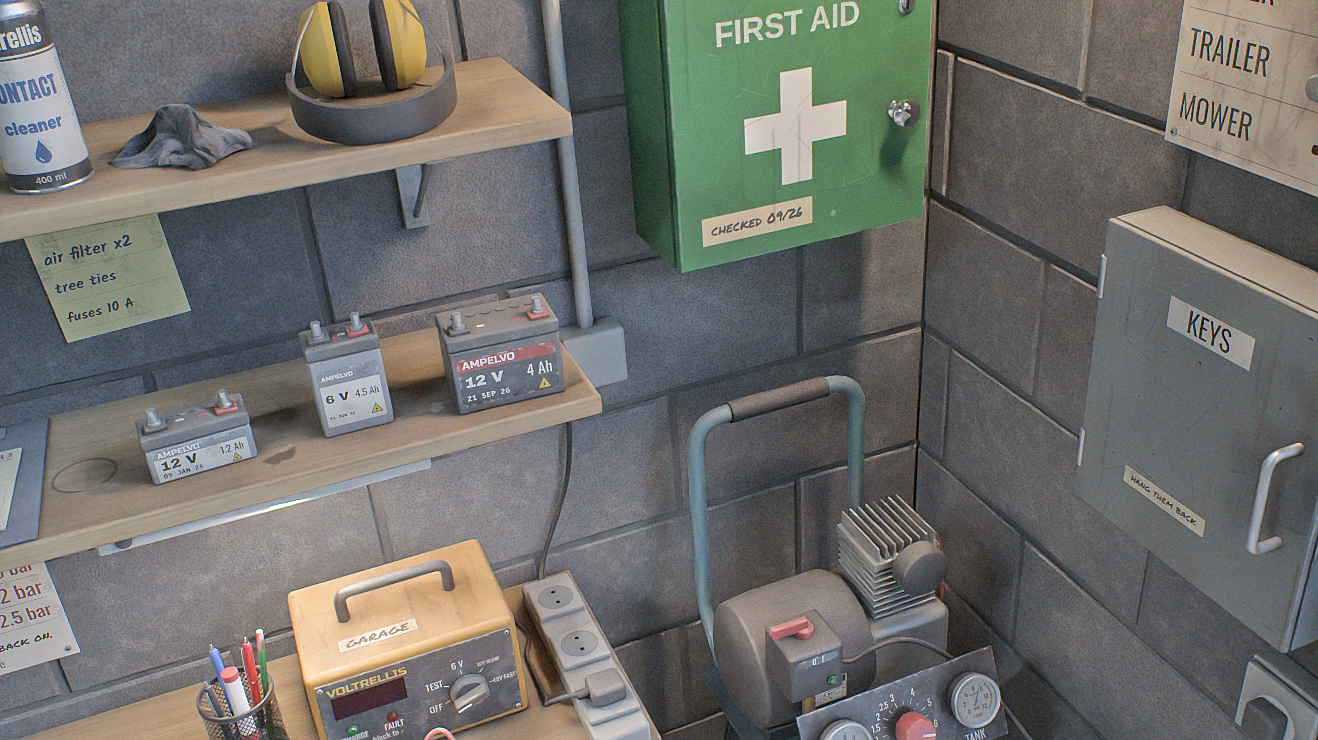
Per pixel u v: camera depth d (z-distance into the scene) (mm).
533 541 1585
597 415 1540
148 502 1103
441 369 1295
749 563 1757
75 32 1119
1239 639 1241
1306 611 1073
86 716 1436
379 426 1197
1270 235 1079
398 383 1273
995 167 1438
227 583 1433
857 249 1585
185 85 1176
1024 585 1601
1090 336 1348
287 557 1450
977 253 1518
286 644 1503
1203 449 1121
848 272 1596
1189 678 1338
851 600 1488
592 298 1460
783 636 1361
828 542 1802
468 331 1173
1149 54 1162
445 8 1243
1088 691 1520
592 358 1445
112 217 965
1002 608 1669
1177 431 1148
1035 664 1623
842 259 1583
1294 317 985
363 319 1187
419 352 1333
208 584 1424
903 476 1803
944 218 1570
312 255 1305
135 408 1261
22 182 968
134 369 1283
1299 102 998
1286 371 1006
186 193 979
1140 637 1403
